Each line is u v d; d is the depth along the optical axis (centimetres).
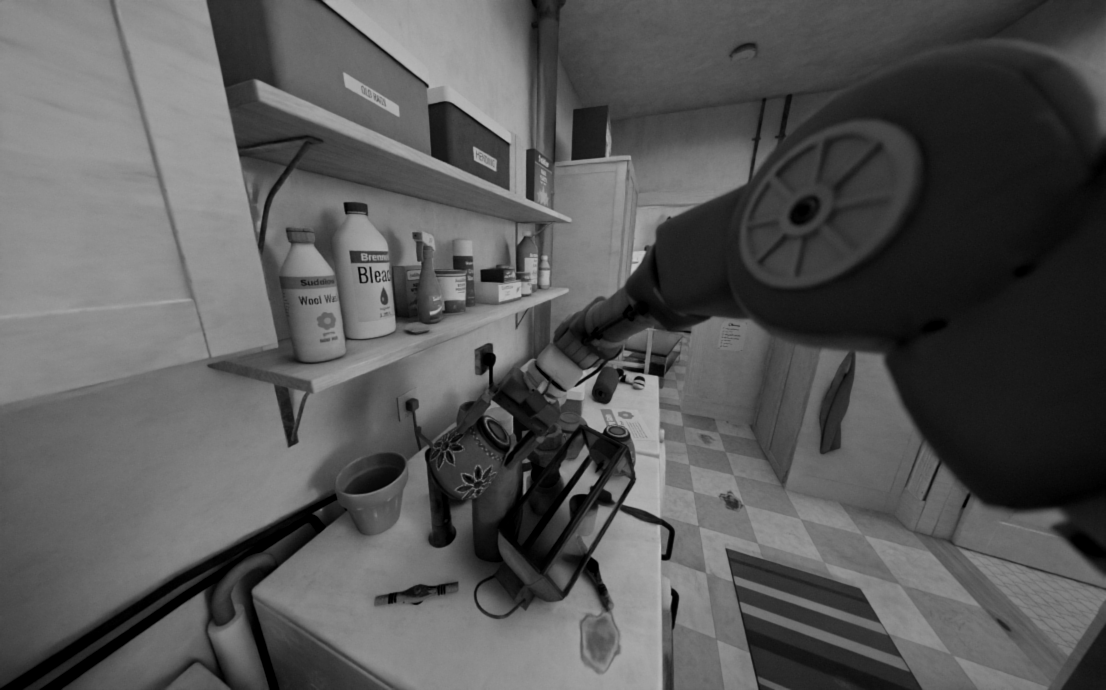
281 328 62.6
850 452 195.2
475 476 45.9
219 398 54.6
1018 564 163.6
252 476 60.6
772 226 12.4
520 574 50.8
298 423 64.2
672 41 176.4
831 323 10.6
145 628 46.6
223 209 30.0
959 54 8.6
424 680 43.8
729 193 16.6
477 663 45.7
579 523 52.8
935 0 146.0
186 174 27.5
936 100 8.4
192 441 51.8
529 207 108.5
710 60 192.9
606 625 50.6
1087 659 80.0
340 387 76.2
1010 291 7.4
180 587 52.4
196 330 29.2
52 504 39.9
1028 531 159.0
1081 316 6.5
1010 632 133.2
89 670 44.2
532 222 155.0
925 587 151.4
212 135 28.8
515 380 43.4
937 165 8.2
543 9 144.5
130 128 24.8
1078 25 132.7
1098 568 7.8
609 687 43.4
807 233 10.9
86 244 23.5
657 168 276.4
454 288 87.6
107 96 23.6
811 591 148.3
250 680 57.9
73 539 41.7
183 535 52.0
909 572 158.6
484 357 136.6
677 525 184.3
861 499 198.7
